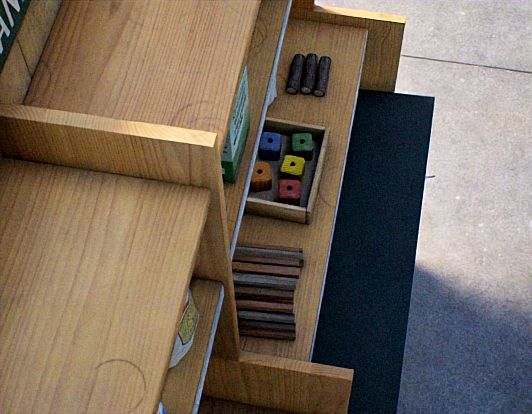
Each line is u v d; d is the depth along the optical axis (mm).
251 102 1589
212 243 1326
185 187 1200
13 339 1099
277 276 1688
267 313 1694
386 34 2118
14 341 1098
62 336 1100
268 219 1868
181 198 1192
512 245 2999
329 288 2029
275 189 1894
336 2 3520
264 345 1735
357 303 2006
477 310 2888
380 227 2096
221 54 1307
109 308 1117
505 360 2806
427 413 2729
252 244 1744
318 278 1802
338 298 2015
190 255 1151
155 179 1207
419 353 2821
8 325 1108
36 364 1083
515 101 3281
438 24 3460
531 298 2906
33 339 1099
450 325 2865
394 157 2188
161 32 1329
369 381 1917
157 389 1066
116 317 1111
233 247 1468
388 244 2073
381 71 2227
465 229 3030
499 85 3317
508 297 2909
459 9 3495
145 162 1176
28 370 1080
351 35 2101
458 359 2810
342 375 1672
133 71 1294
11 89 1227
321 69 2023
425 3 3512
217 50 1311
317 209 1878
